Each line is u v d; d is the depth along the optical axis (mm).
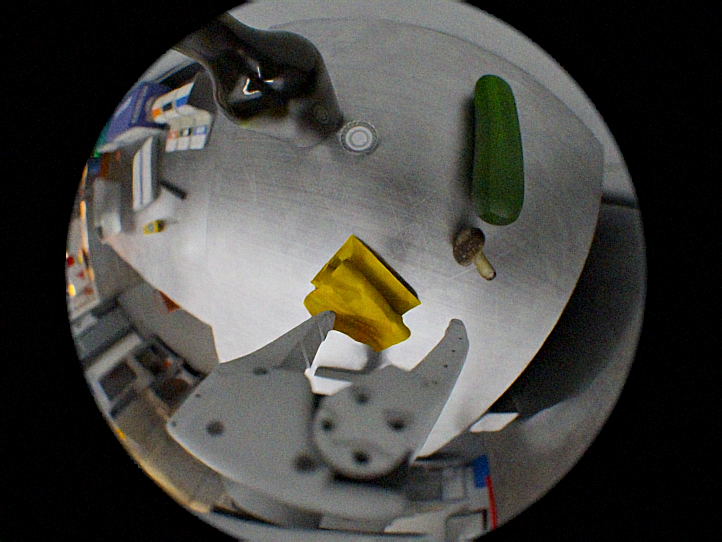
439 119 140
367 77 134
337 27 107
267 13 93
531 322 189
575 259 151
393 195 173
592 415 107
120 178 329
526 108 110
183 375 1977
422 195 168
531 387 315
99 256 857
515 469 203
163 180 307
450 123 139
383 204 177
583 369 186
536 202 146
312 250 202
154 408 1396
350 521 71
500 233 165
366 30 107
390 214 179
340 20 101
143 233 375
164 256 380
